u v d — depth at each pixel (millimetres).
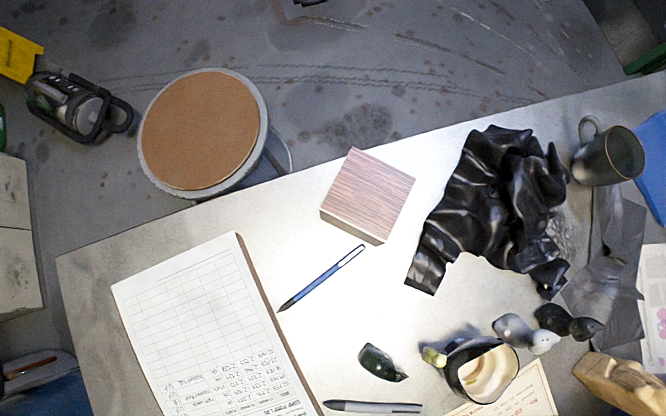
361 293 443
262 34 1517
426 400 417
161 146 779
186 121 790
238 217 459
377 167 386
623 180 375
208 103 798
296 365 423
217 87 806
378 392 420
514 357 343
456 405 415
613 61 1544
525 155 466
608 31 1543
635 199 470
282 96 1457
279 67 1483
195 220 457
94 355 419
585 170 427
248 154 776
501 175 461
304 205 462
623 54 1509
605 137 377
